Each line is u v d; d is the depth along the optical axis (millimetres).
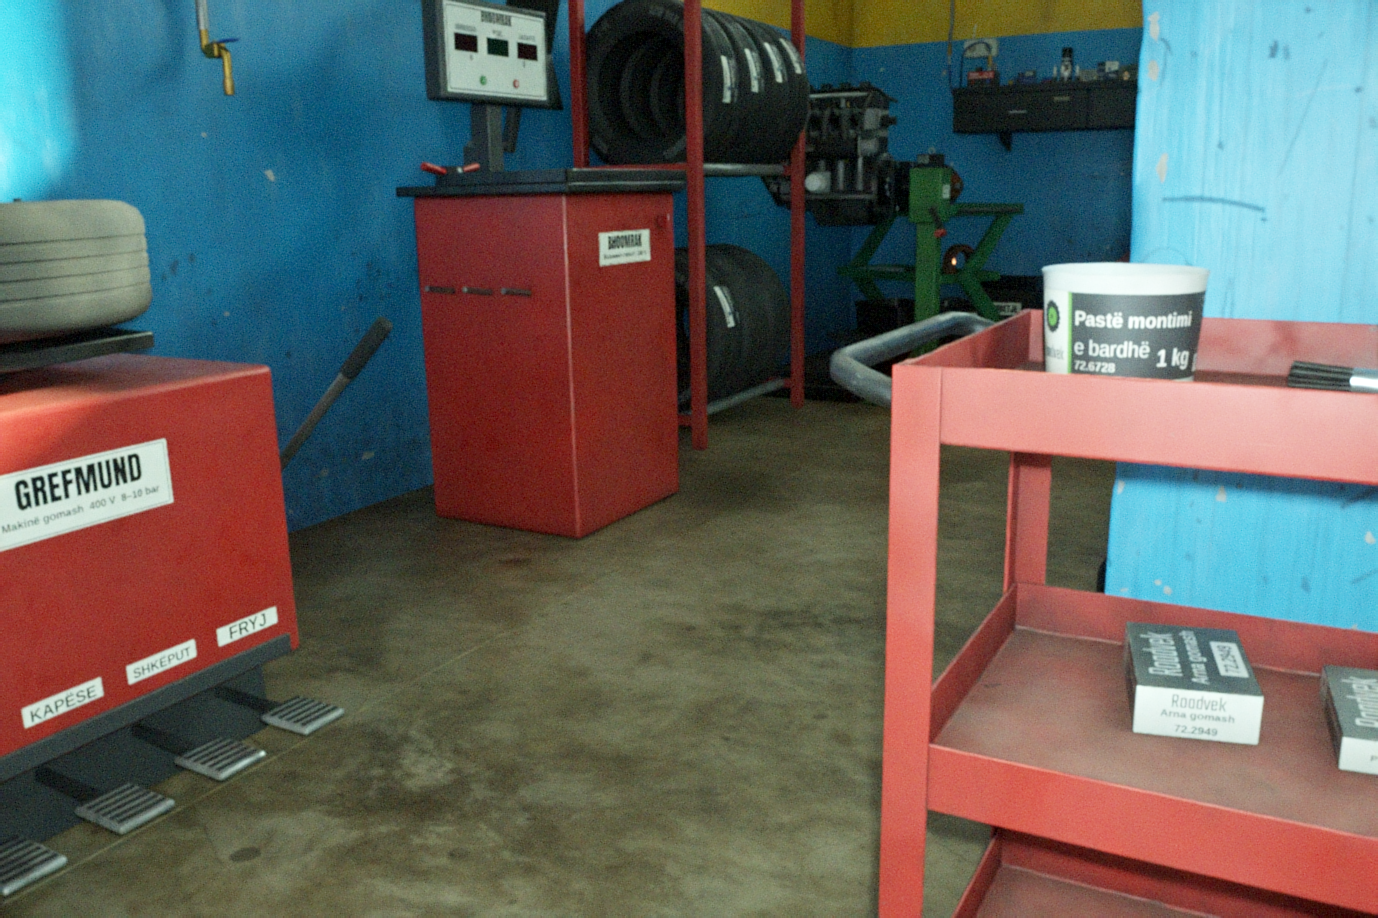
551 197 2693
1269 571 1234
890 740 855
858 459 3668
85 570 1456
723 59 3608
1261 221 1165
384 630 2300
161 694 1563
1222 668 978
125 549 1505
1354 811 829
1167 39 1174
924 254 4474
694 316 3735
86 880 1454
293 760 1770
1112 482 3327
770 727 1857
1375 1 1075
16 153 2251
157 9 2493
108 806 1413
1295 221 1151
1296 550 1216
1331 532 1195
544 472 2876
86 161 2385
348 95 3014
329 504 3099
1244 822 743
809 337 5917
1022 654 1129
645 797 1648
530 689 2016
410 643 2231
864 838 1532
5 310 1354
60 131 2327
